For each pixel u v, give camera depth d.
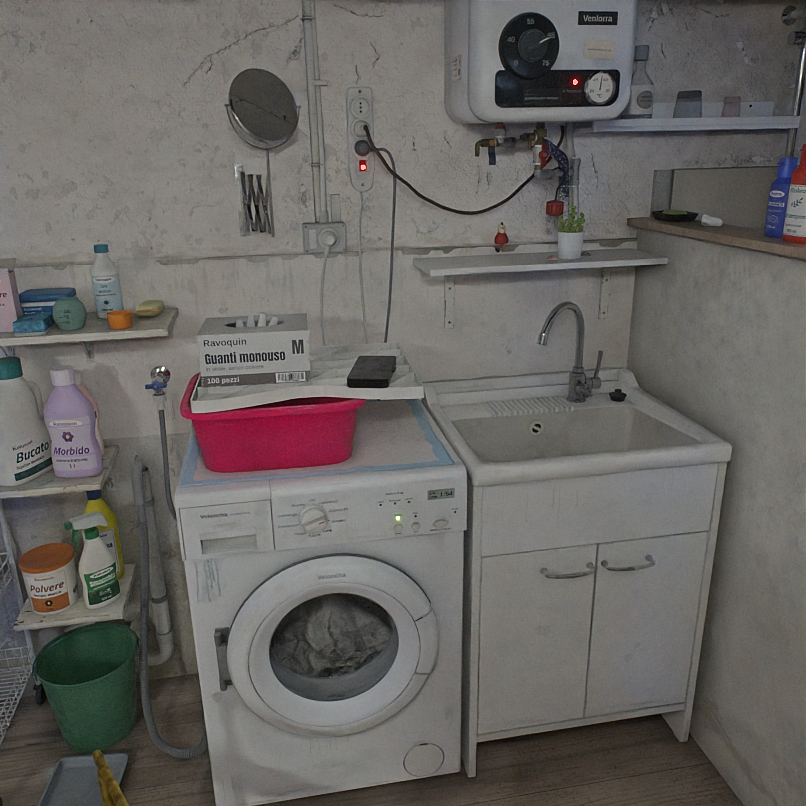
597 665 1.736
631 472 1.580
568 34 1.503
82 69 1.640
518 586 1.622
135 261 1.764
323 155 1.772
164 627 2.029
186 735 1.933
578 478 1.561
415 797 1.733
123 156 1.712
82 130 1.679
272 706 1.563
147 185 1.741
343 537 1.501
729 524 1.665
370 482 1.476
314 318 1.884
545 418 1.920
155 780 1.796
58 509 1.926
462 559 1.587
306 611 1.784
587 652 1.717
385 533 1.516
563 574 1.594
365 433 1.698
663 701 1.811
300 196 1.809
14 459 1.655
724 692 1.735
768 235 1.521
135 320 1.683
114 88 1.664
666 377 1.883
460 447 1.609
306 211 1.825
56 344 1.792
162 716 2.000
